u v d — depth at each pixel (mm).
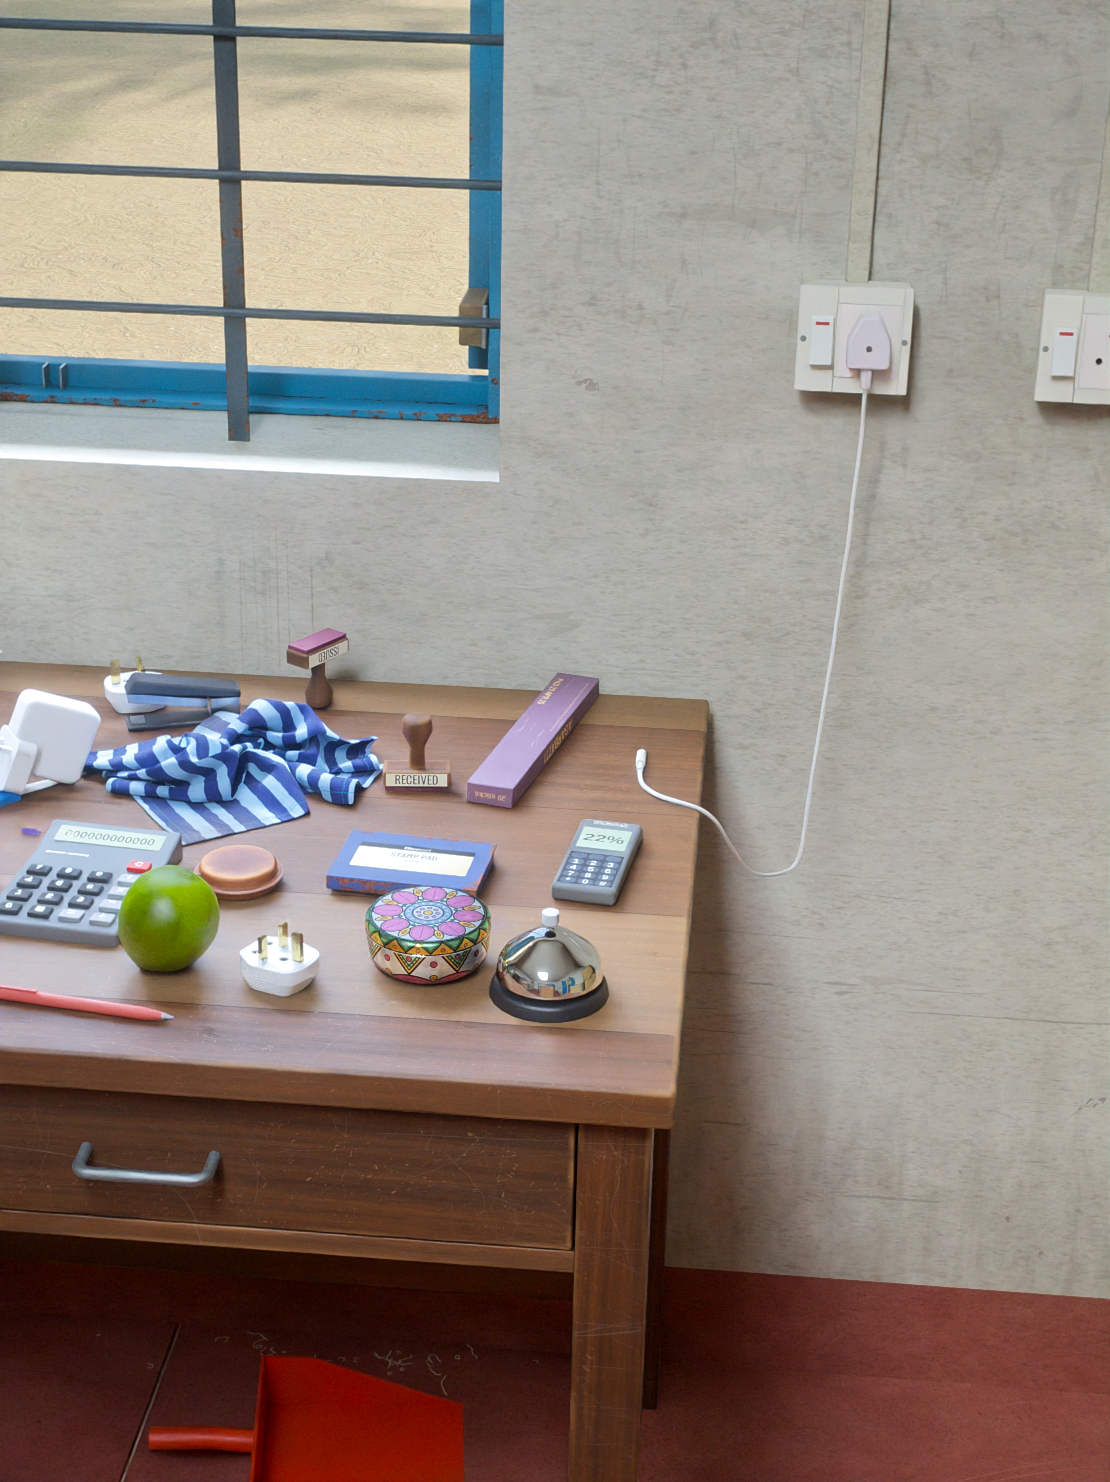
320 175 2088
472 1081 1584
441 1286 2397
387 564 2156
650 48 1948
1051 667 2138
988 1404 2445
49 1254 2426
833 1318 2455
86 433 2218
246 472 2132
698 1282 2452
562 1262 1666
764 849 2240
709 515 2109
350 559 2157
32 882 1784
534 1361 2492
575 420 2084
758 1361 2486
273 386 2312
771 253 2008
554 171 1997
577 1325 1682
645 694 2186
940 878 2236
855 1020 2307
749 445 2079
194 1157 1655
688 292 2028
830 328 1990
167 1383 2449
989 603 2119
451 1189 1647
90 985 1683
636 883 1838
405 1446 2364
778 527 2108
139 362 2329
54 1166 1669
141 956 1673
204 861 1815
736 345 2044
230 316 2148
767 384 2055
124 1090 1611
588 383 2069
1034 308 2007
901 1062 2322
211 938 1688
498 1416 2413
